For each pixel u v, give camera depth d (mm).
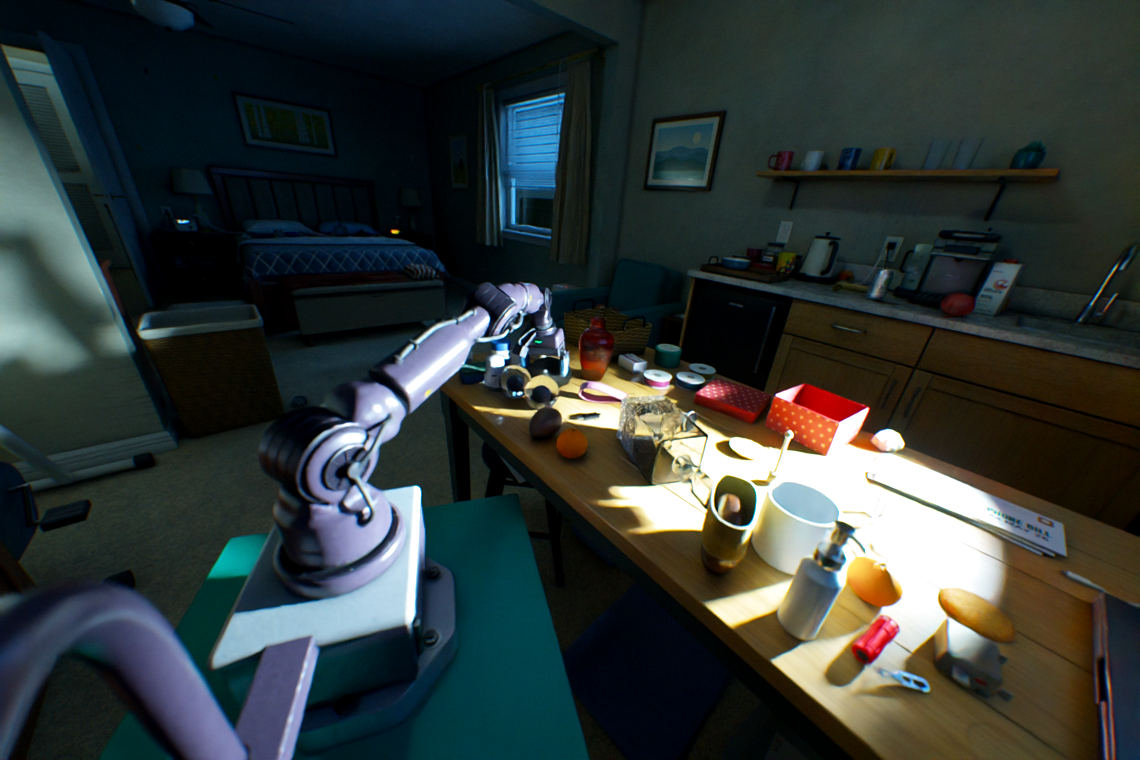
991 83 1550
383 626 383
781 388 1880
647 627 1191
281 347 3007
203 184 3945
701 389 979
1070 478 1247
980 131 1600
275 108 4259
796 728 465
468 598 594
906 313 1441
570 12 2269
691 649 1140
